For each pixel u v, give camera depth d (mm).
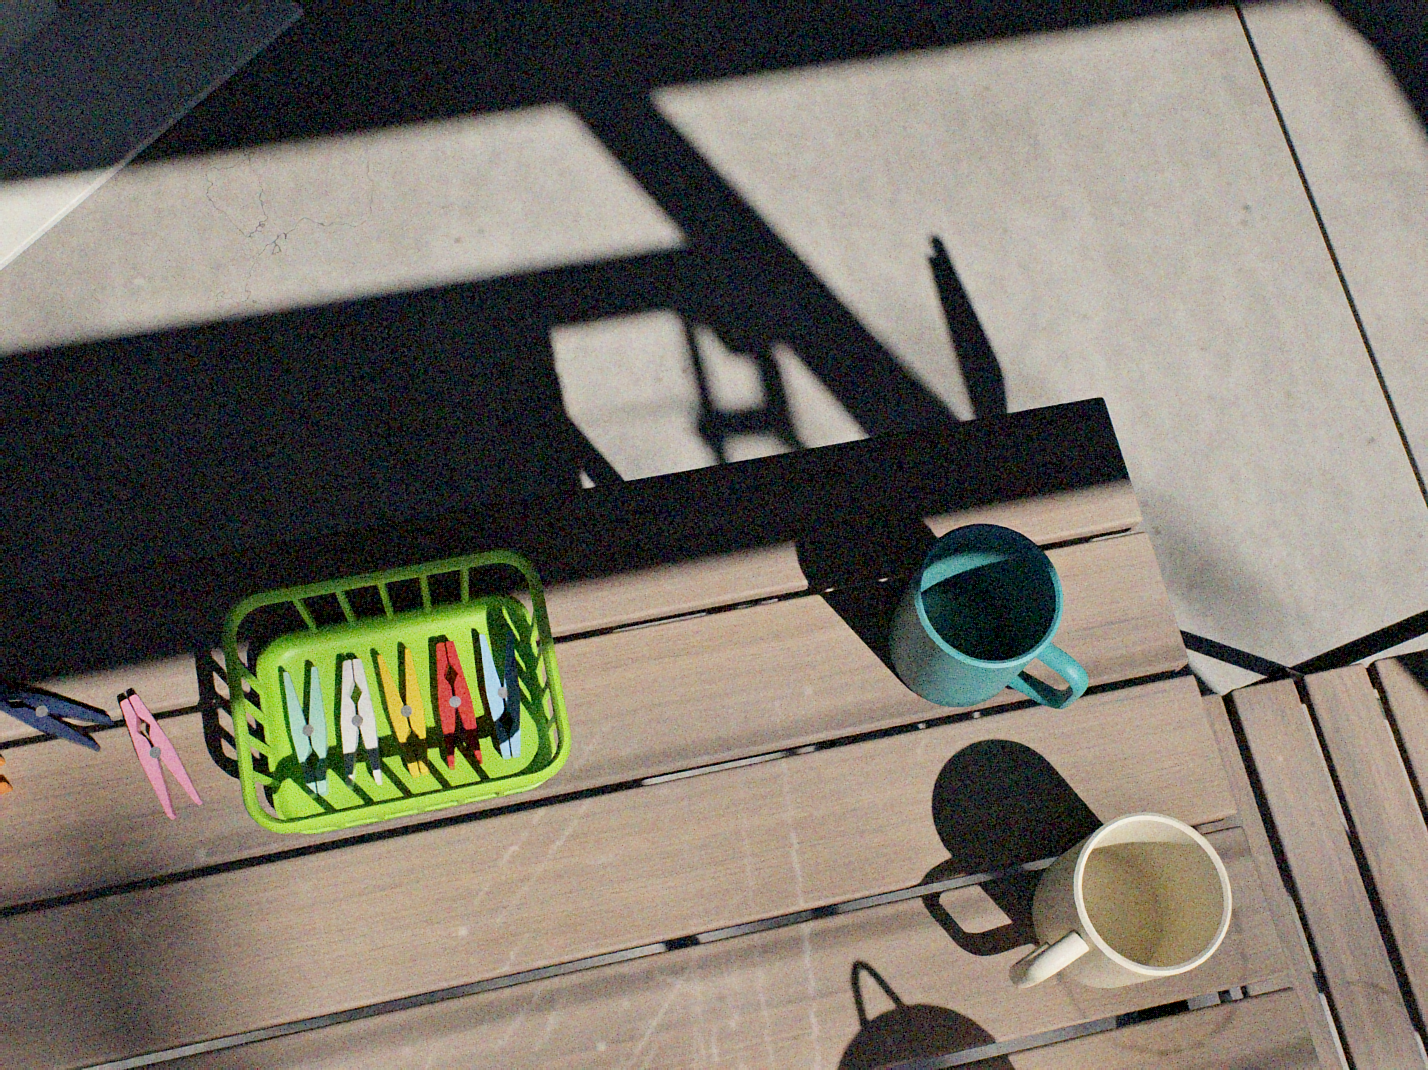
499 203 1888
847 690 960
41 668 931
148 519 1730
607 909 908
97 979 877
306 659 941
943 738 954
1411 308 1926
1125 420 1850
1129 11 2043
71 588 948
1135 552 1003
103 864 897
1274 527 1817
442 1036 879
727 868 920
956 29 2016
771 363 1843
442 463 1774
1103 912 919
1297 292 1922
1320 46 2046
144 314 1810
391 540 972
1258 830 1222
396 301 1837
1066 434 1027
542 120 1930
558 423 1800
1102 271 1913
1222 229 1944
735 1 2007
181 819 908
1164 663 980
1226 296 1914
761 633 968
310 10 1960
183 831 906
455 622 954
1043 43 2018
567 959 899
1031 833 939
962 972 910
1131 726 965
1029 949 916
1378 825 1230
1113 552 1002
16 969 875
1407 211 1971
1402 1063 1171
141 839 903
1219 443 1848
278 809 895
